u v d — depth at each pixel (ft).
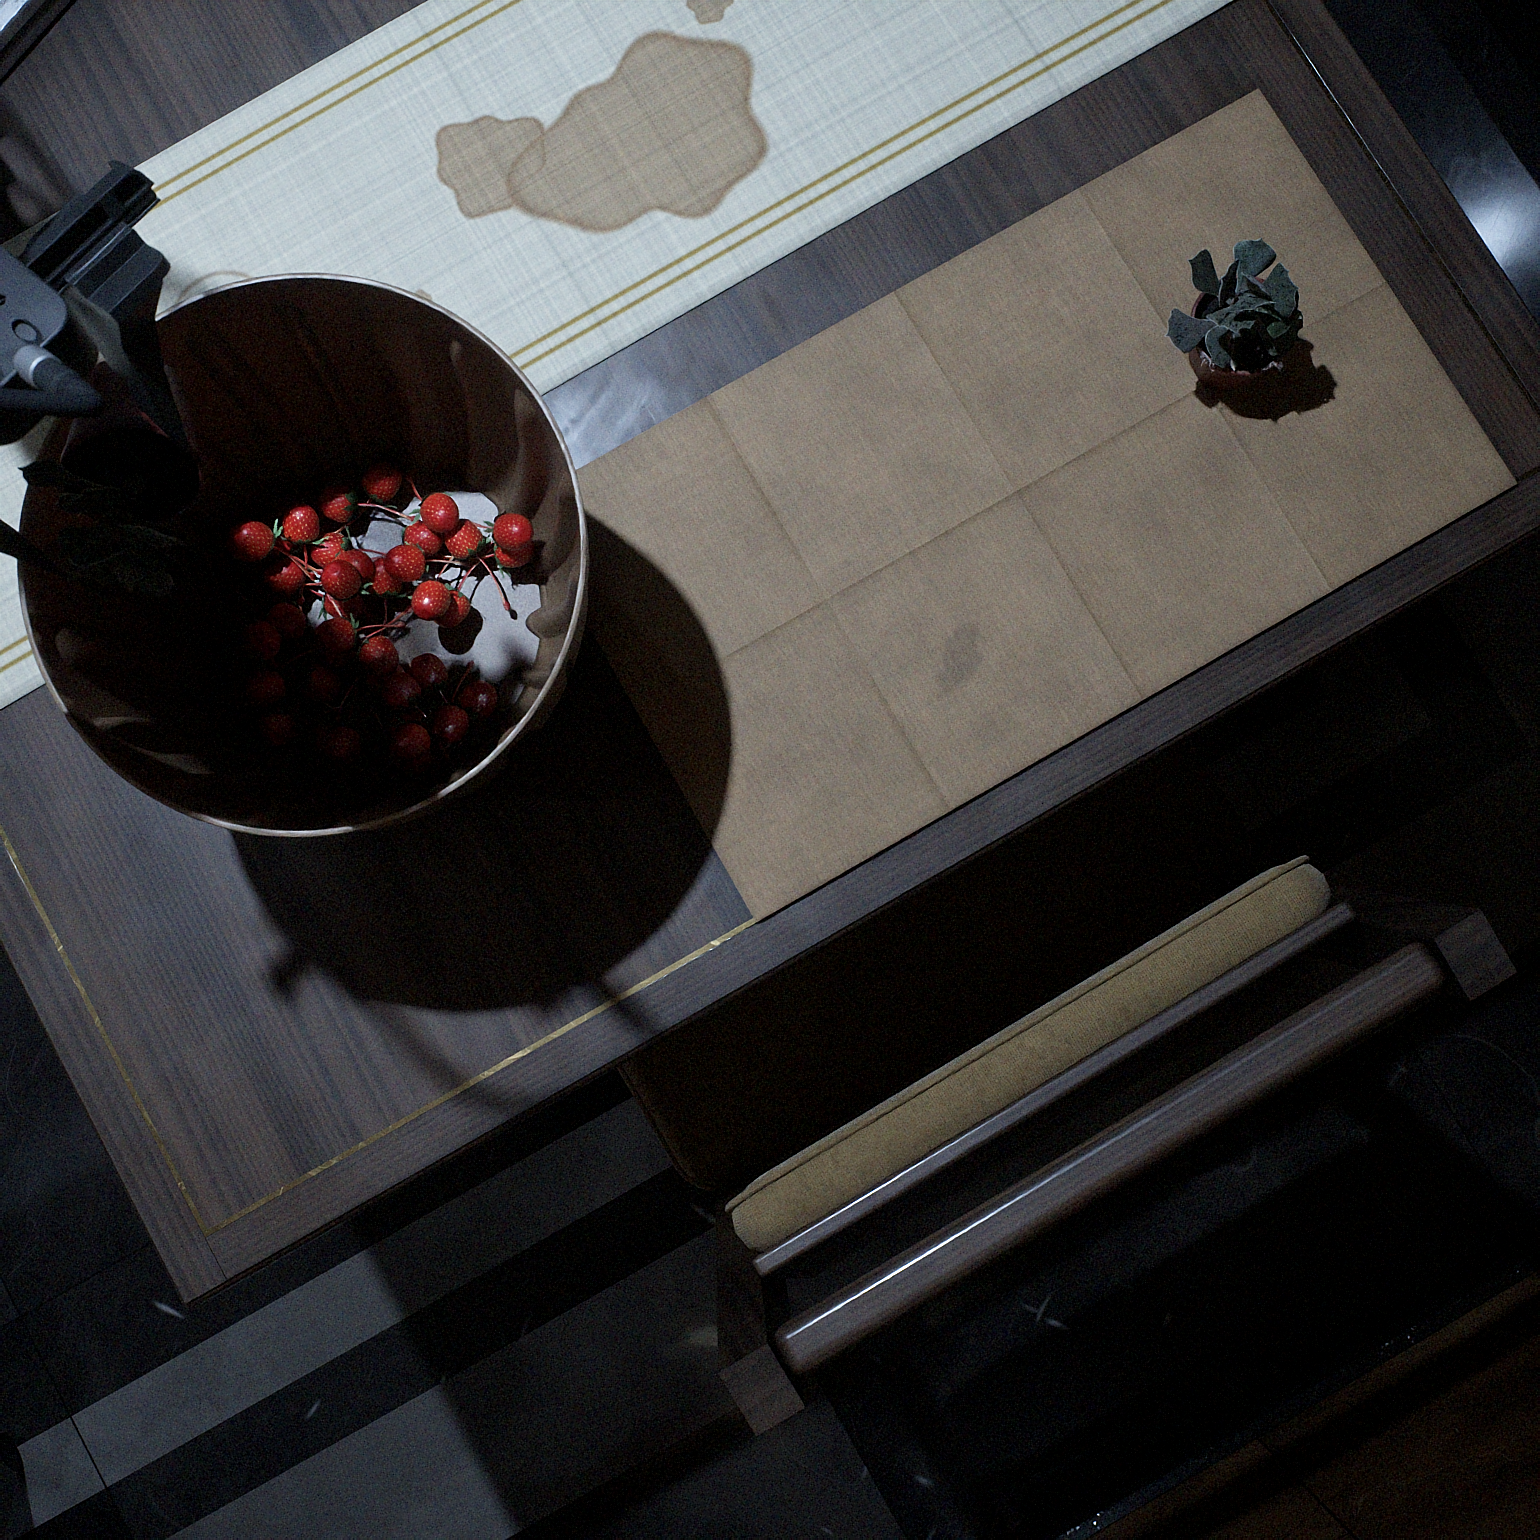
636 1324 5.821
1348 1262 5.762
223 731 3.431
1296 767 5.970
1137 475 3.585
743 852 3.519
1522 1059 5.822
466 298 3.696
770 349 3.661
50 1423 5.848
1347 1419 5.125
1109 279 3.638
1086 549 3.570
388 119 3.752
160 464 2.570
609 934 3.523
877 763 3.531
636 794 3.556
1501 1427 4.464
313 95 3.764
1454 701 5.978
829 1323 3.018
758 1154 4.359
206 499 3.451
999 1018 4.387
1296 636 3.547
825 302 3.669
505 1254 5.865
